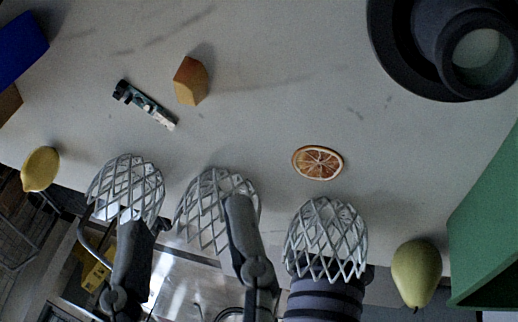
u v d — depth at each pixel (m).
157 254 3.091
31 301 2.276
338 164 0.302
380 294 0.822
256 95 0.265
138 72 0.273
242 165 0.340
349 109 0.252
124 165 0.393
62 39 0.257
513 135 0.209
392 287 0.770
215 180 0.322
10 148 0.468
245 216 0.125
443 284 2.215
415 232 0.360
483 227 0.238
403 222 0.350
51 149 0.398
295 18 0.205
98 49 0.260
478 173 0.265
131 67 0.270
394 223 0.355
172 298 4.547
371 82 0.228
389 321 2.012
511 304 0.254
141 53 0.255
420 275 0.328
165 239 2.709
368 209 0.347
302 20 0.205
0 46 0.183
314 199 0.356
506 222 0.202
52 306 3.427
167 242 2.752
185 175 0.381
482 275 0.212
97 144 0.378
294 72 0.239
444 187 0.291
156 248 2.958
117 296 0.102
